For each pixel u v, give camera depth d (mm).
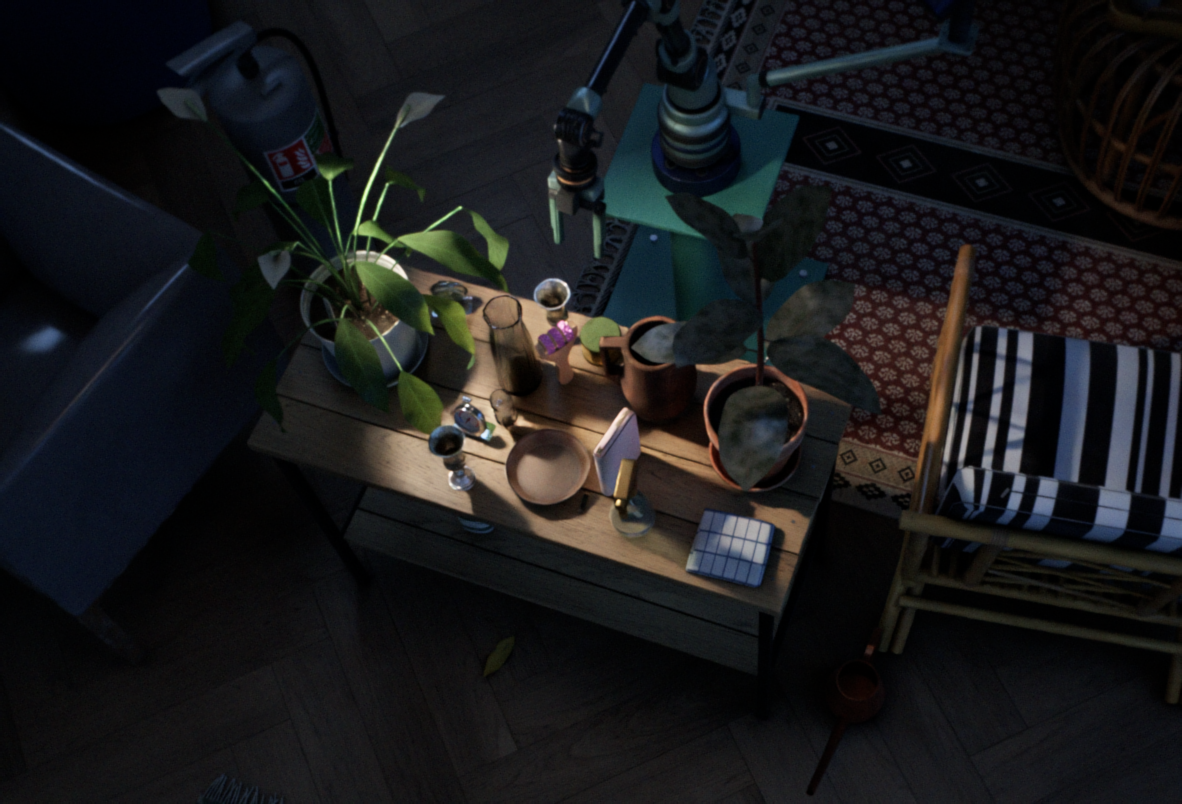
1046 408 2729
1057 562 2598
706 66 2384
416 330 2453
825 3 3544
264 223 3396
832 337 3154
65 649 2983
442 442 2238
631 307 3206
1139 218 3199
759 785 2766
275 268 1876
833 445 2311
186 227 2499
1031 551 2340
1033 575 2903
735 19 3543
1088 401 2728
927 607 2760
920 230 3252
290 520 3070
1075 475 2668
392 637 2944
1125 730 2761
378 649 2935
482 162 3426
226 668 2941
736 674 2861
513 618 2942
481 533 2780
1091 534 2241
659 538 2265
